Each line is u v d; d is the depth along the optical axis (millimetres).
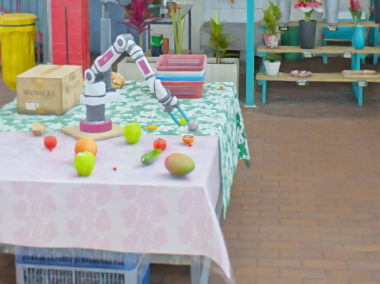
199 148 3909
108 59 4038
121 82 5261
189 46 10297
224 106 4761
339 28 10413
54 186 3435
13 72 7895
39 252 3854
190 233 3400
